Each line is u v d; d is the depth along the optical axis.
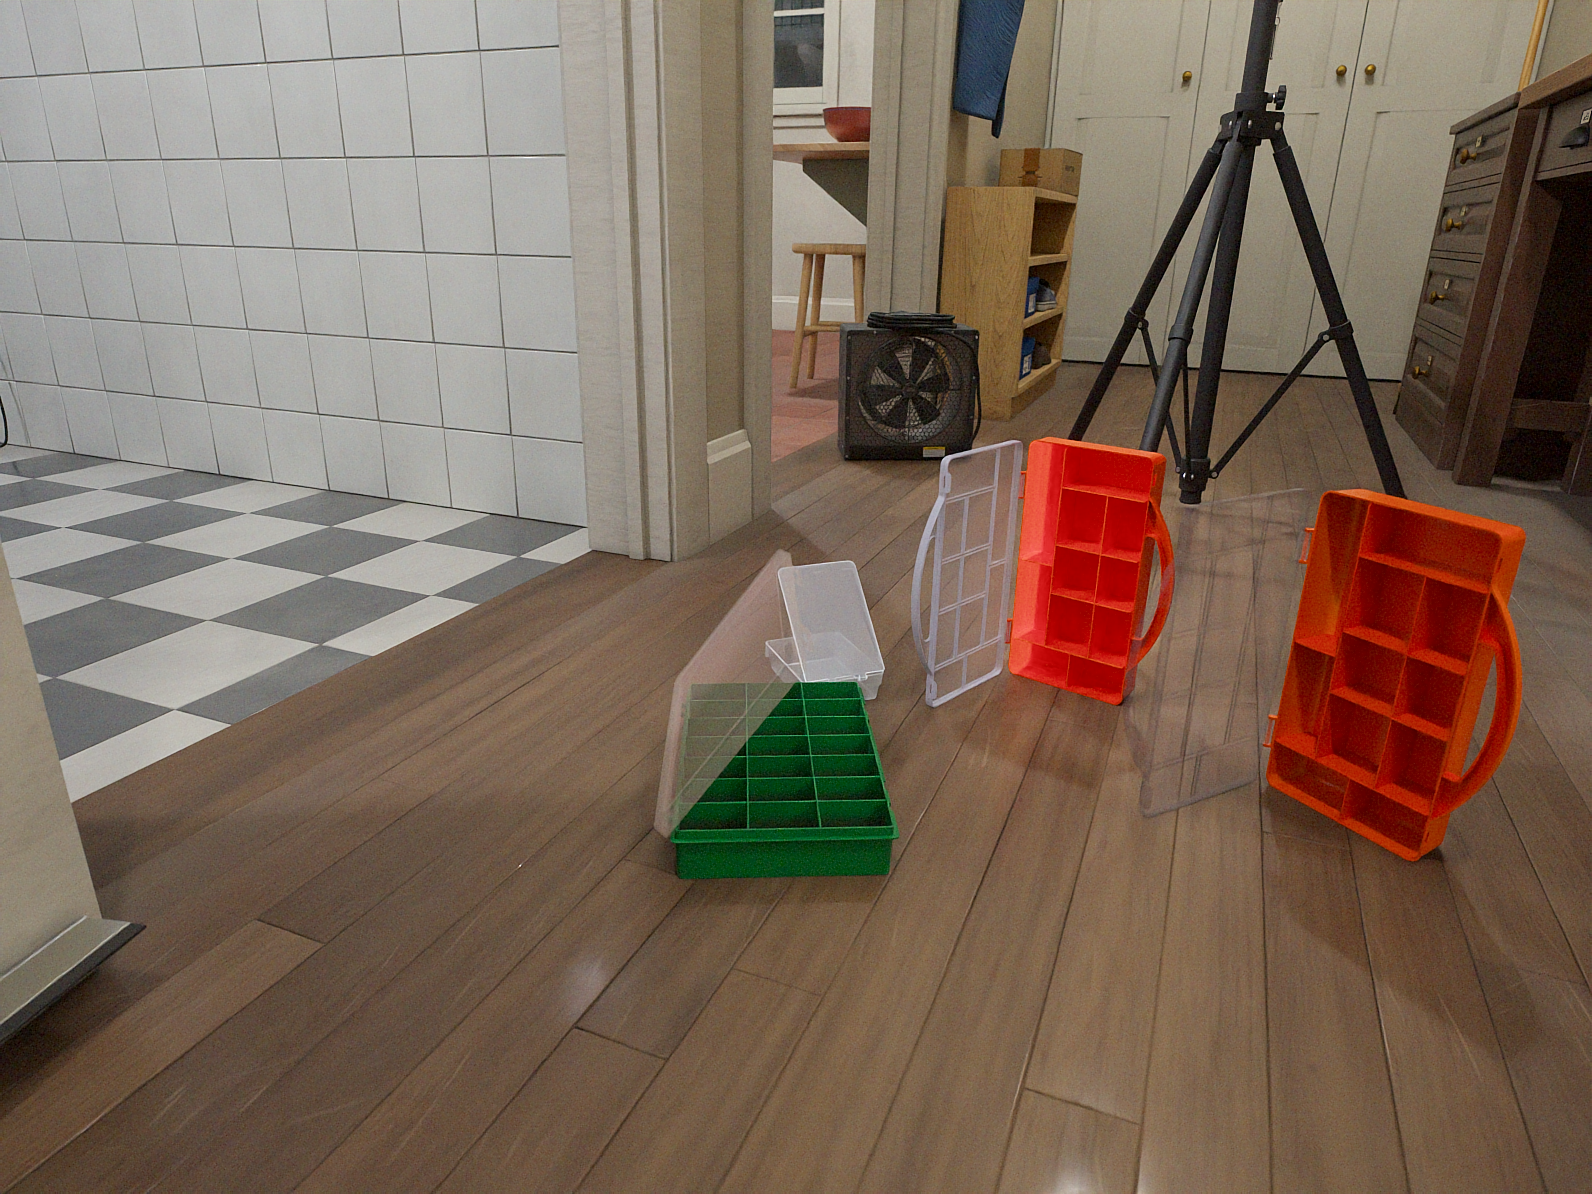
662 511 1.599
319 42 1.697
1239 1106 0.629
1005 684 1.207
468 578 1.536
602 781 0.983
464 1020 0.686
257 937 0.762
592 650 1.284
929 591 1.512
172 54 1.824
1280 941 0.776
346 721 1.092
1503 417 2.147
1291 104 3.591
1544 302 2.184
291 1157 0.584
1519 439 2.279
